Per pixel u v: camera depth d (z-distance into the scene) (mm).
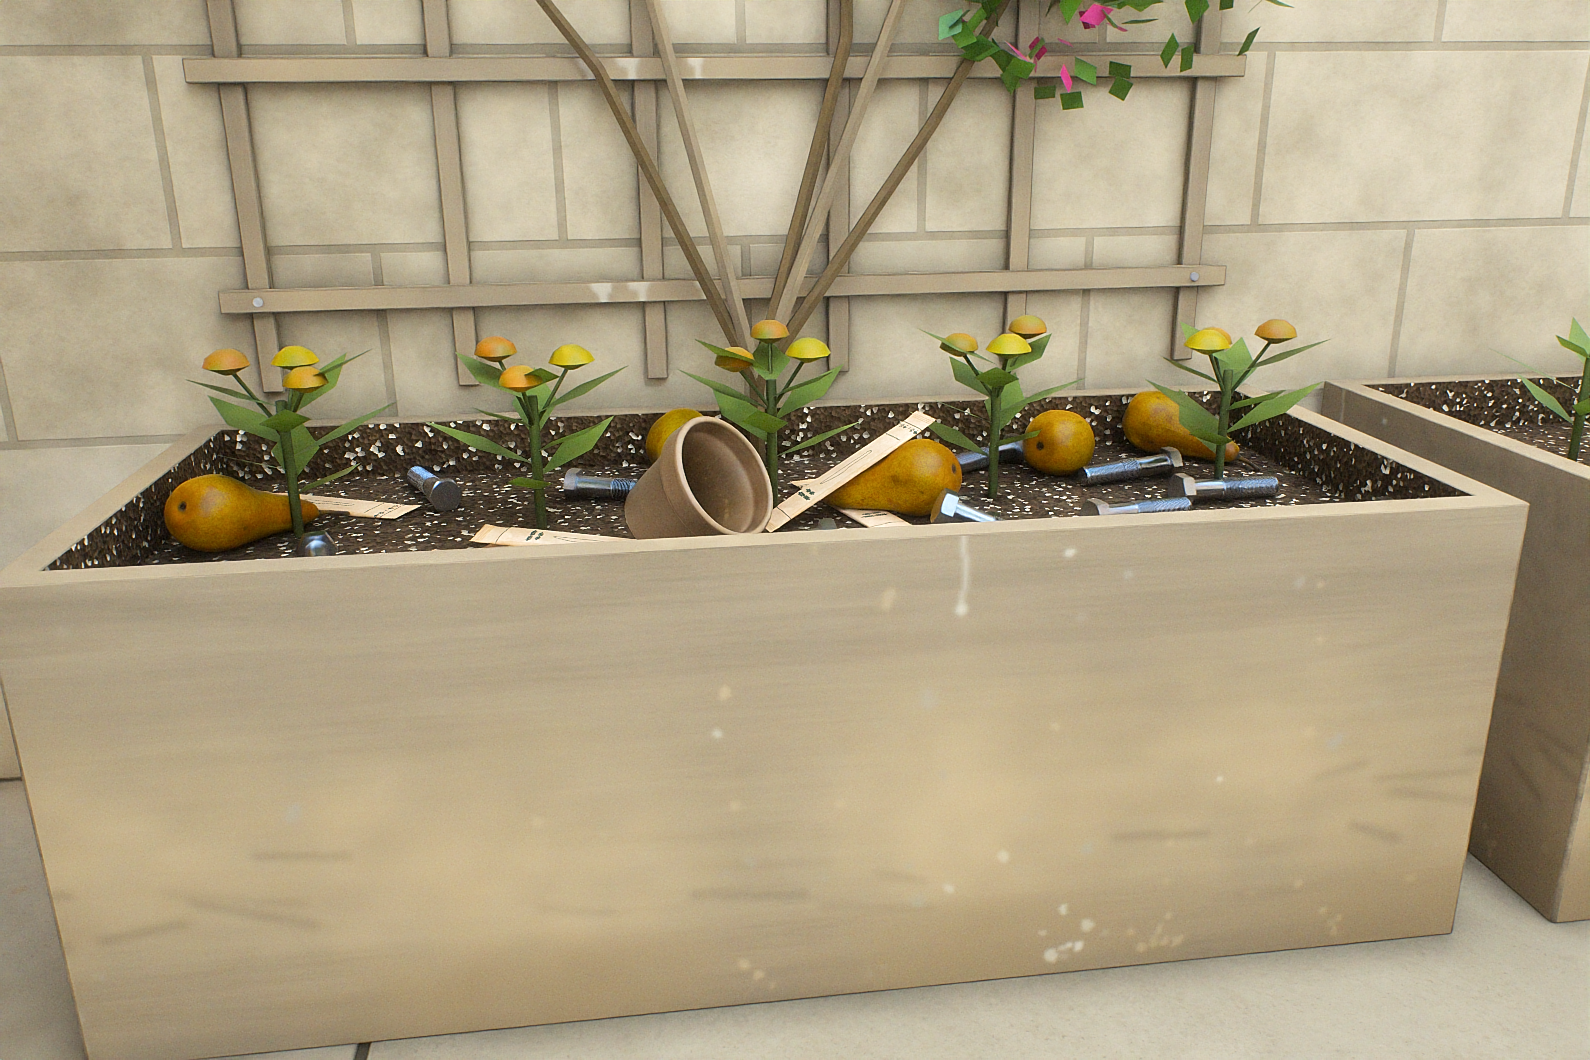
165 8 1244
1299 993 1087
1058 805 1060
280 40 1266
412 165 1320
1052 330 1471
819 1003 1081
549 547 951
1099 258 1452
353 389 1382
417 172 1322
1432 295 1523
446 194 1320
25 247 1293
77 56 1246
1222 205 1453
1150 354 1497
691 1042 1037
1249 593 1022
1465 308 1535
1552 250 1527
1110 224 1442
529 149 1331
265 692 934
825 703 1000
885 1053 1023
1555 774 1161
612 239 1371
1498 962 1124
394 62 1265
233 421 1146
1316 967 1120
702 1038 1041
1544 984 1096
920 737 1022
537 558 931
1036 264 1444
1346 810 1103
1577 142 1488
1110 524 992
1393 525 1021
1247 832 1096
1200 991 1091
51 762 928
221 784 951
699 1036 1044
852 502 1206
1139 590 1008
